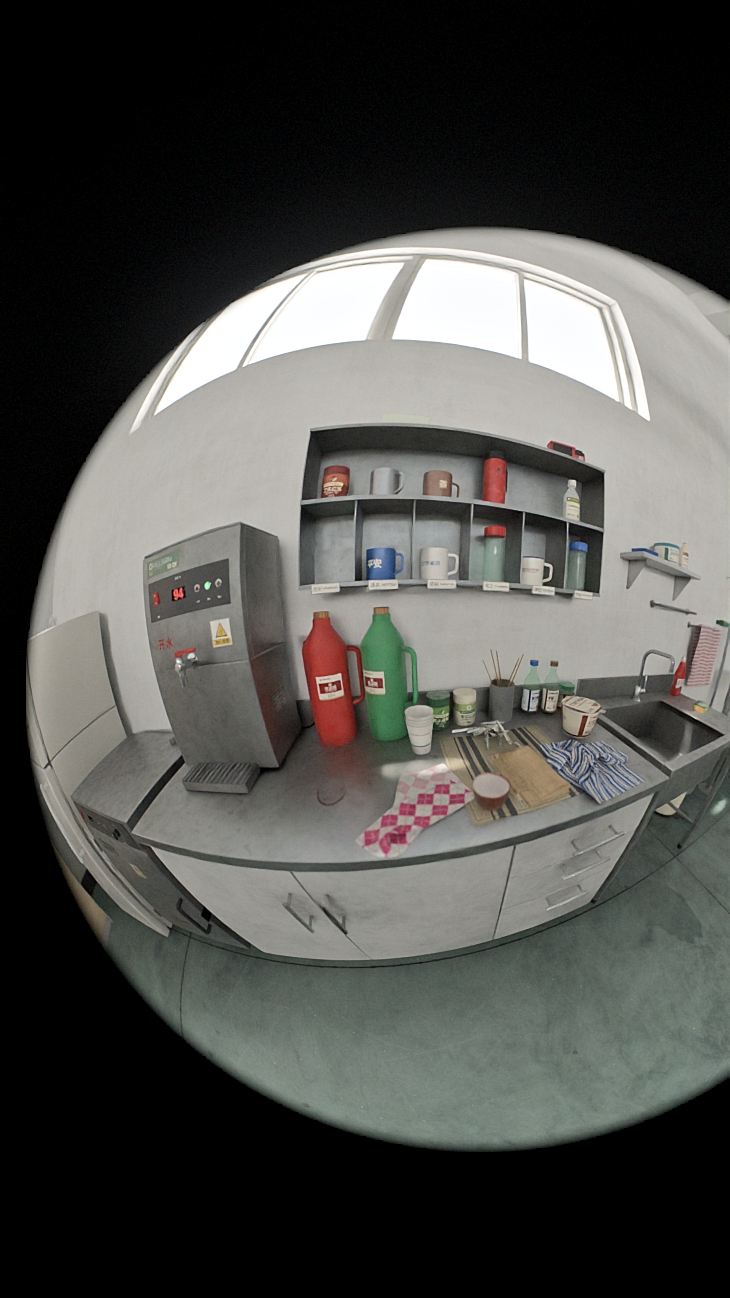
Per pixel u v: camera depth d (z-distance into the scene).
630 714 1.095
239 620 0.405
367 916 0.472
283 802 0.453
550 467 0.680
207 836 0.300
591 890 0.796
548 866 0.585
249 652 0.441
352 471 0.561
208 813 0.351
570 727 0.794
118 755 0.325
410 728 0.654
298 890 0.383
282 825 0.396
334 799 0.495
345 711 0.678
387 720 0.713
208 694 0.422
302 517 0.490
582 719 0.760
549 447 0.628
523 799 0.535
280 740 0.573
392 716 0.715
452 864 0.464
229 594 0.377
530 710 0.927
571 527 0.734
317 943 0.488
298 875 0.369
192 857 0.258
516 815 0.500
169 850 0.233
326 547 0.627
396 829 0.415
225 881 0.322
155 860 0.242
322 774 0.565
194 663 0.381
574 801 0.535
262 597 0.485
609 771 0.631
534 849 0.526
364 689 0.745
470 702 0.832
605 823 0.587
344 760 0.630
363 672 0.683
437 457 0.616
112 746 0.339
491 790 0.537
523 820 0.487
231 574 0.365
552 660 0.911
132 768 0.324
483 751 0.713
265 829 0.374
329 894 0.409
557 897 0.709
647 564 0.942
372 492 0.535
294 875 0.372
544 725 0.876
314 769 0.578
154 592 0.281
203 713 0.428
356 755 0.657
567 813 0.502
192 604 0.343
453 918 0.571
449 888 0.498
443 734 0.796
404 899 0.475
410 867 0.434
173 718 0.392
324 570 0.650
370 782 0.564
